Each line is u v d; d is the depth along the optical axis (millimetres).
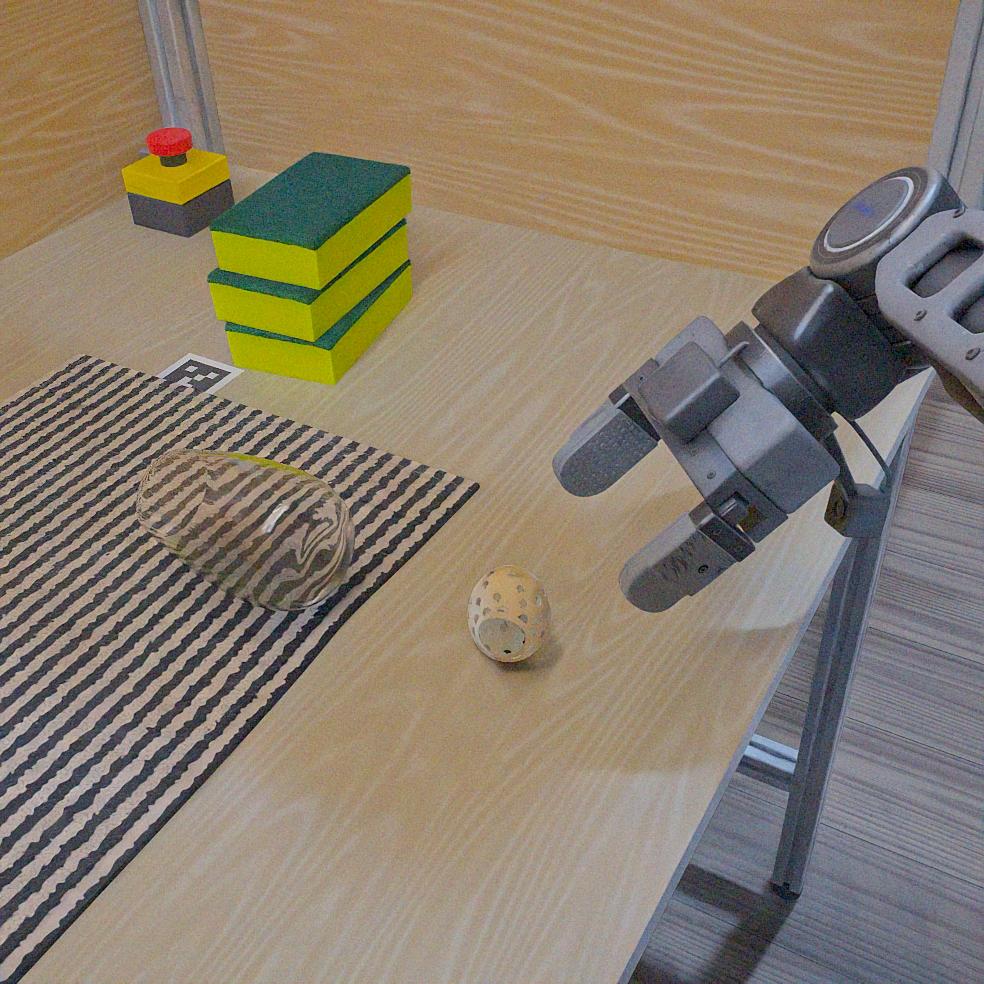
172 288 978
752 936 1298
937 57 792
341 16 1019
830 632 1072
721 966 1272
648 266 981
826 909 1321
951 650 1629
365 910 513
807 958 1276
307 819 552
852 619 1050
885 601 1710
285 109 1110
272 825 550
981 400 462
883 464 602
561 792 559
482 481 754
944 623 1671
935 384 2156
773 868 1365
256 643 640
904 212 506
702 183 933
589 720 594
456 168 1047
